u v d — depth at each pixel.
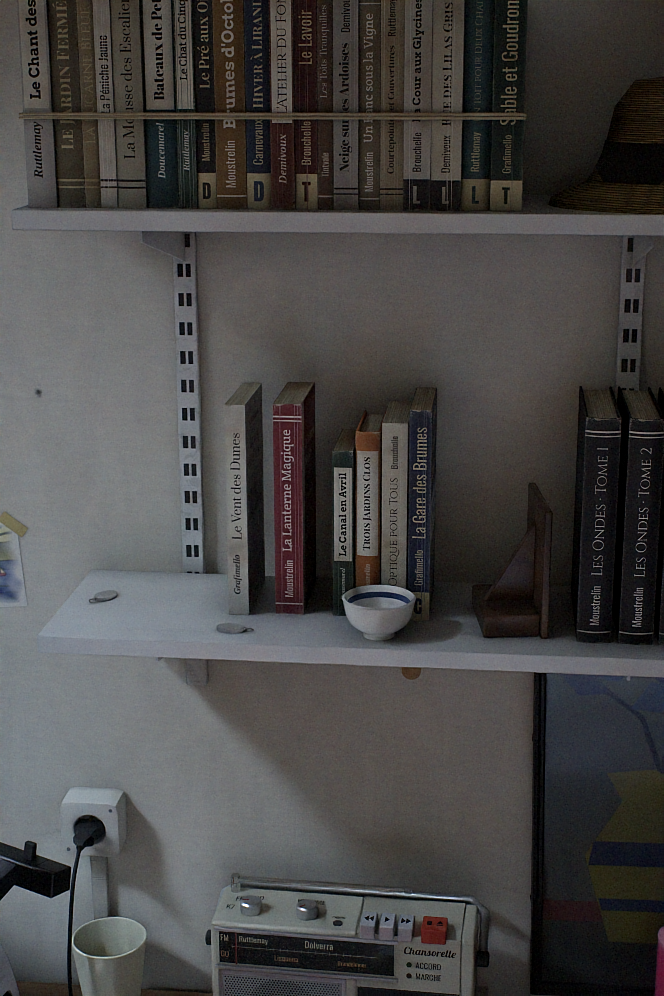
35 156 1.449
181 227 1.432
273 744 1.815
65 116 1.433
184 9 1.399
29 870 1.547
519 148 1.397
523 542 1.572
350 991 1.732
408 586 1.593
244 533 1.594
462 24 1.374
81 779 1.857
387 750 1.801
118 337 1.700
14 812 1.880
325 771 1.817
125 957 1.798
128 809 1.861
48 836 1.884
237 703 1.806
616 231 1.388
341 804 1.827
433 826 1.821
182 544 1.747
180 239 1.629
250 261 1.660
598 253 1.616
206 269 1.668
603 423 1.475
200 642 1.546
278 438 1.571
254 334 1.682
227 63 1.405
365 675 1.778
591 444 1.484
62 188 1.459
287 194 1.431
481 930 1.770
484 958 1.733
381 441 1.576
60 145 1.448
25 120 1.443
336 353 1.678
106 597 1.662
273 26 1.391
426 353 1.666
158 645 1.551
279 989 1.743
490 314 1.647
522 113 1.385
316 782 1.823
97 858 1.872
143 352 1.702
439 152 1.407
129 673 1.811
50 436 1.741
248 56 1.404
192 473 1.721
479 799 1.805
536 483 1.692
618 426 1.477
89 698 1.826
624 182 1.423
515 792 1.797
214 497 1.739
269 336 1.681
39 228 1.447
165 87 1.422
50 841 1.885
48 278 1.691
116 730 1.834
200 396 1.704
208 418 1.714
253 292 1.669
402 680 1.775
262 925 1.728
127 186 1.448
